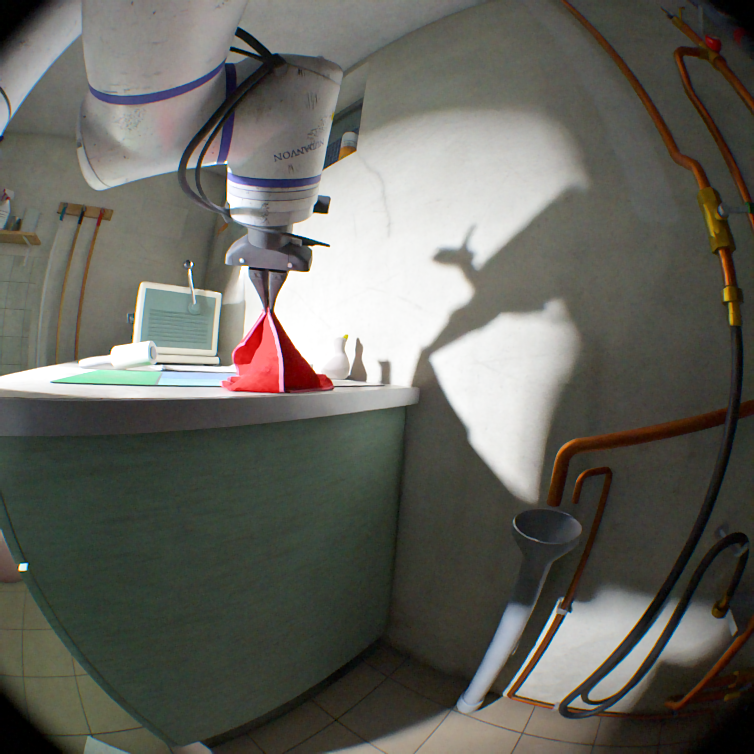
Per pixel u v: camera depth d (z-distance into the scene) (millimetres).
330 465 416
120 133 87
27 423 101
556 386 399
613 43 196
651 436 248
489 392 472
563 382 391
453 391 516
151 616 175
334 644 417
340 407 388
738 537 122
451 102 503
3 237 411
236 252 285
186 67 69
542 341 415
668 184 242
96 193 887
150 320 747
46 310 780
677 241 253
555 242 394
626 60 198
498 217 457
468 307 500
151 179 1154
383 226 633
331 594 415
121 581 161
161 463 226
